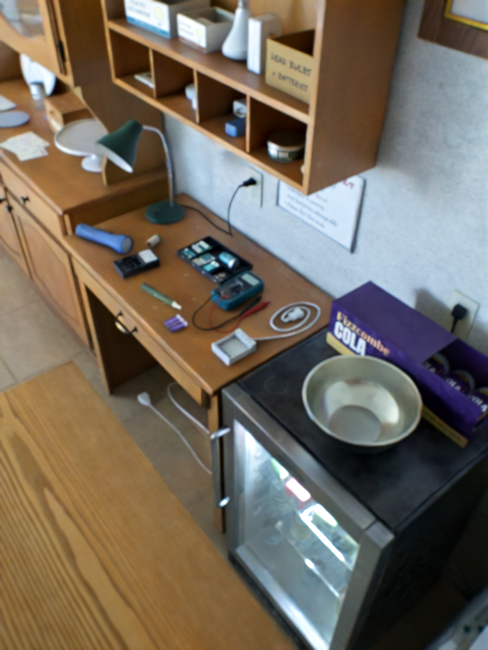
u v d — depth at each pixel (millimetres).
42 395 1097
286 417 1246
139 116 1945
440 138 1176
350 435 1208
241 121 1410
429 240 1311
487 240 1190
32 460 990
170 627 794
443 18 1037
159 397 2375
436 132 1177
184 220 1966
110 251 1830
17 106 2512
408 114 1212
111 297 1731
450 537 1470
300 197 1600
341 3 1000
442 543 1441
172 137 2028
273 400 1281
